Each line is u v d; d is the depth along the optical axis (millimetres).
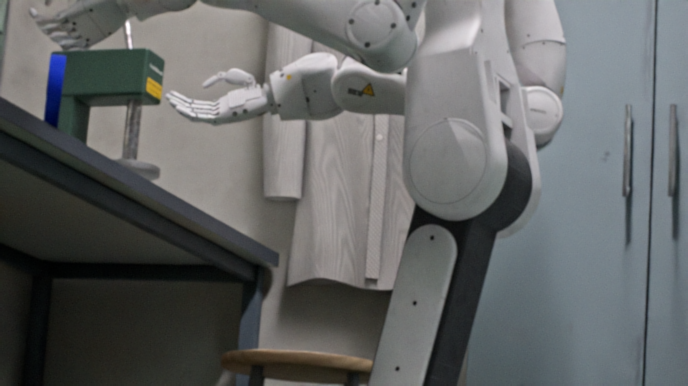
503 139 2490
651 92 3039
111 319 3700
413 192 2492
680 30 3047
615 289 2980
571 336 2987
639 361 2938
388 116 3480
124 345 3677
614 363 2952
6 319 3652
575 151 3060
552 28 2790
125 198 2949
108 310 3708
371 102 2754
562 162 3063
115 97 3362
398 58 2381
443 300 2476
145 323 3672
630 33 3076
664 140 3011
